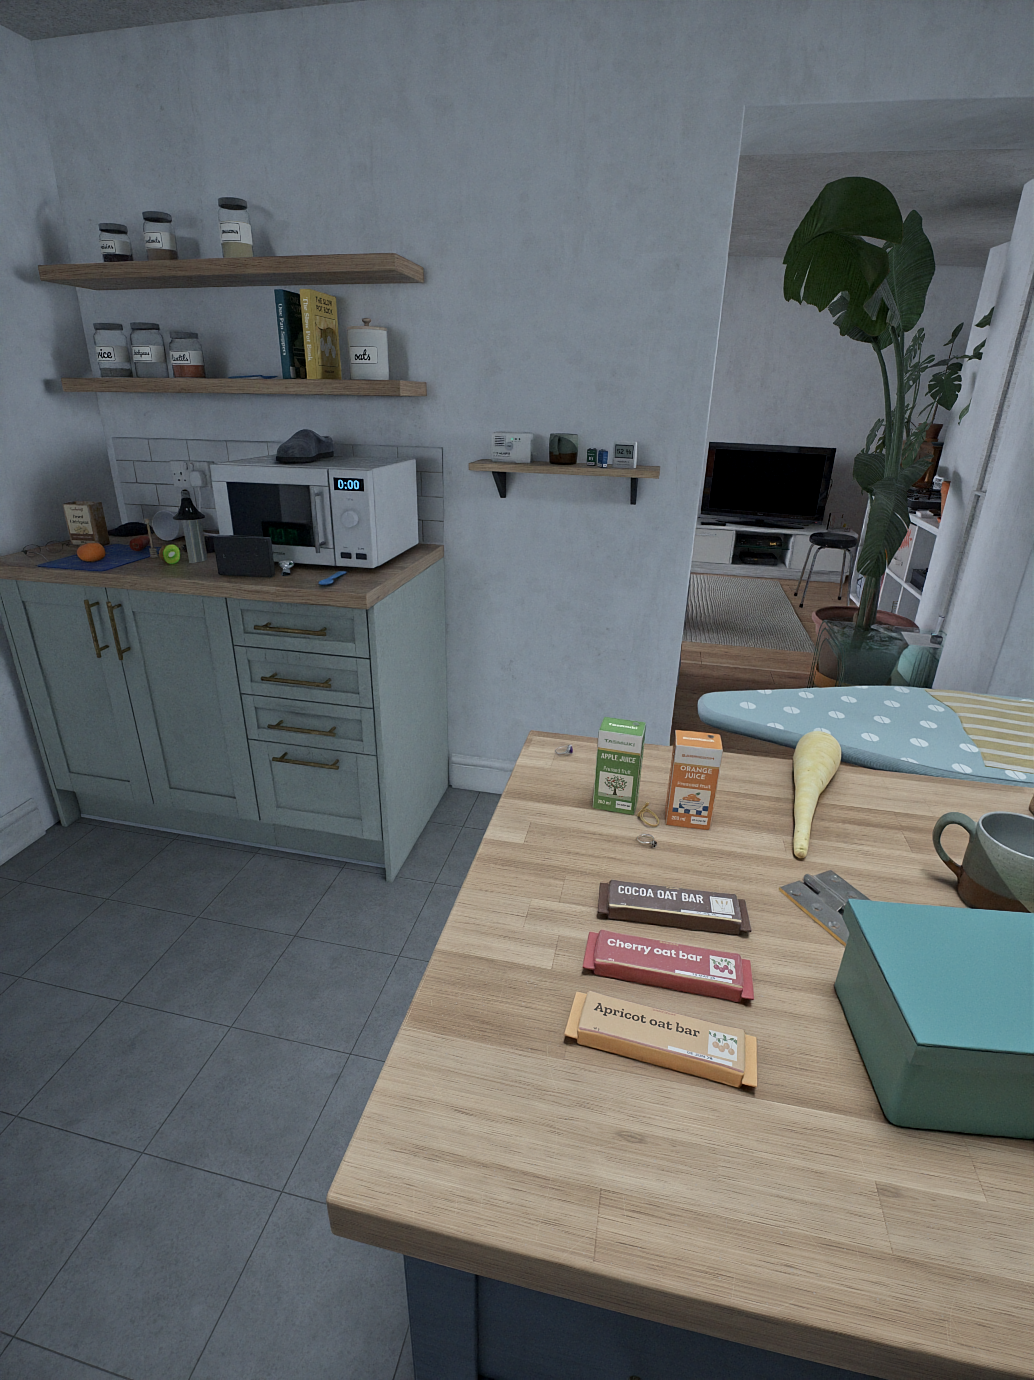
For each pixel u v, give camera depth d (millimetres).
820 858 733
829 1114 468
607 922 639
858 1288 373
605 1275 381
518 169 1768
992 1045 419
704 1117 465
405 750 2045
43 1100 1391
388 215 1875
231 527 1872
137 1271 1120
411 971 1736
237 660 1856
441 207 1840
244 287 2032
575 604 2193
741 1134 454
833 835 773
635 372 1895
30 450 2052
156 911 1913
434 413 2057
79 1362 1007
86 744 2112
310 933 1850
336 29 1731
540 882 690
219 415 2205
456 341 1964
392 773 1956
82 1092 1410
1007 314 2893
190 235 2007
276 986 1682
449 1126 456
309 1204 1225
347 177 1859
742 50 1577
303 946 1806
